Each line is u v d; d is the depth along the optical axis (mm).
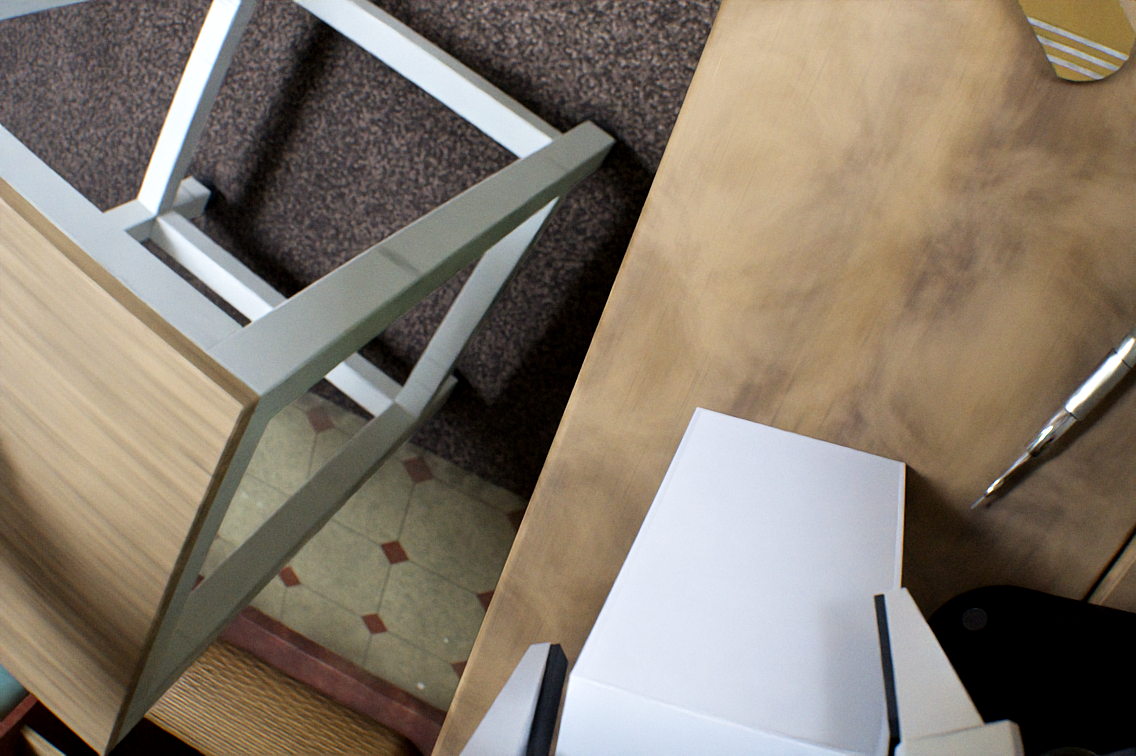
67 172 1360
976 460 224
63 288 480
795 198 213
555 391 1242
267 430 1425
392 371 1310
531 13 1052
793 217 215
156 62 1231
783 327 226
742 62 204
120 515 539
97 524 551
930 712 136
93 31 1243
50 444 537
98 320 480
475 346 1253
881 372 223
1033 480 221
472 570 1407
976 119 193
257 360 500
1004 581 234
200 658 1554
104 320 479
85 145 1328
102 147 1319
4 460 562
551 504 268
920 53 191
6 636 659
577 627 284
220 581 836
